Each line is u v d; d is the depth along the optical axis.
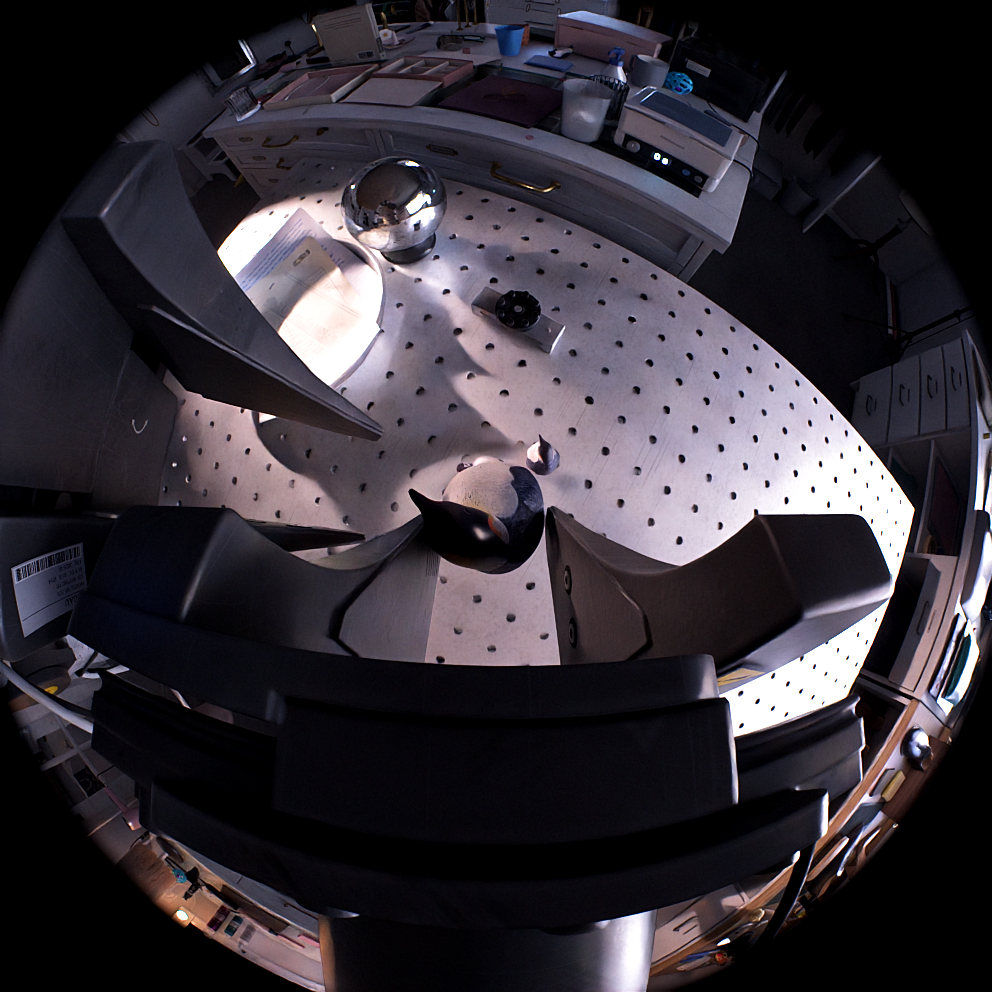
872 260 1.309
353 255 0.491
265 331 0.076
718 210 0.436
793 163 1.168
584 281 0.494
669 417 0.486
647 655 0.052
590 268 0.495
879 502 0.466
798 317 1.329
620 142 0.423
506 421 0.493
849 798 0.460
